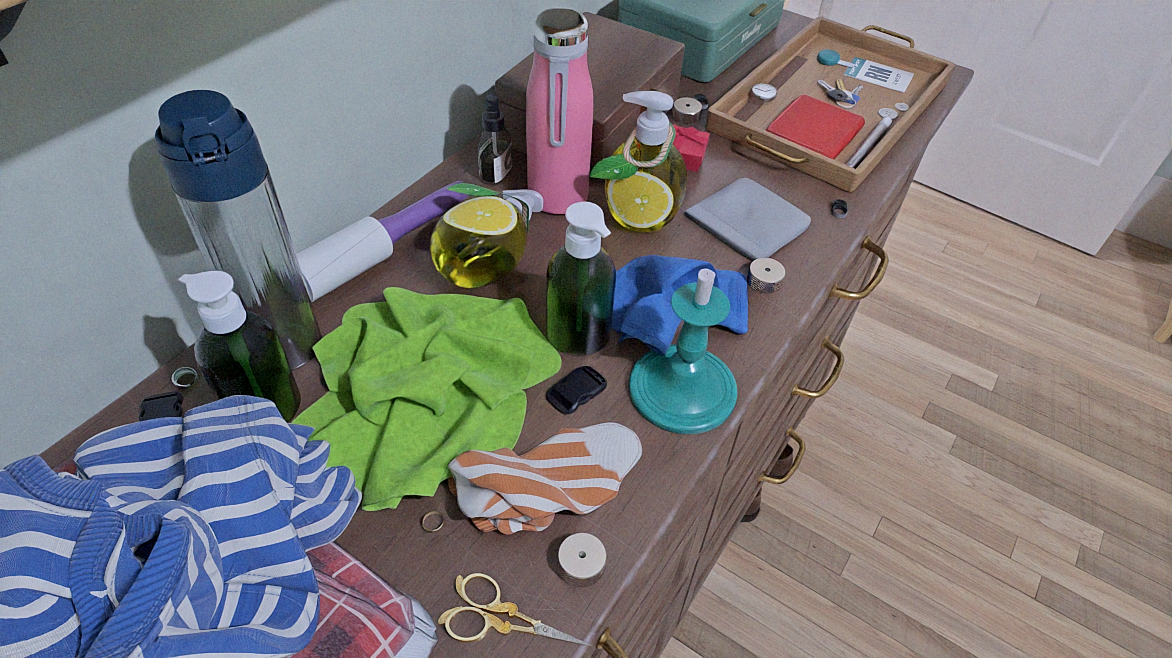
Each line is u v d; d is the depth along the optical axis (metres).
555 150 0.850
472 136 1.061
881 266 1.067
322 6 0.762
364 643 0.525
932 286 2.102
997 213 2.285
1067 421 1.827
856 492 1.680
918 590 1.544
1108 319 2.046
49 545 0.431
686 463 0.706
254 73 0.732
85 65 0.606
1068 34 1.925
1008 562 1.591
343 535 0.648
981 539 1.621
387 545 0.644
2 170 0.590
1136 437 1.806
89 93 0.617
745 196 0.938
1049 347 1.975
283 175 0.814
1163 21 1.801
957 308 2.051
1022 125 2.110
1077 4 1.880
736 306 0.833
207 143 0.573
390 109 0.904
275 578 0.508
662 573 0.888
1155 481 1.732
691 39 1.084
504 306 0.794
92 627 0.429
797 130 1.012
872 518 1.642
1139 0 1.806
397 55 0.875
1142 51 1.856
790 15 1.260
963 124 2.198
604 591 0.625
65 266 0.663
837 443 1.761
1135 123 1.946
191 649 0.433
